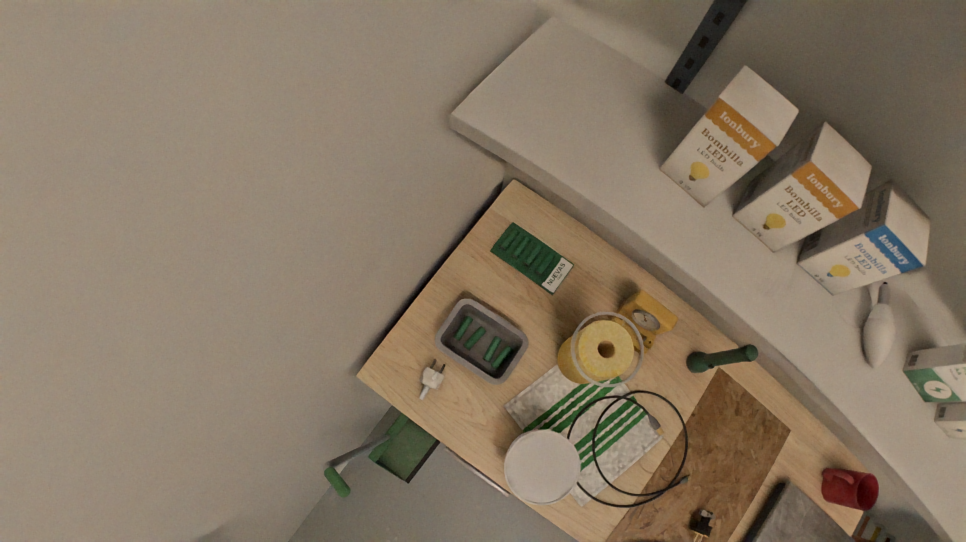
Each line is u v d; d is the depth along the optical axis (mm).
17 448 184
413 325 744
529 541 1515
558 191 377
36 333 165
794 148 284
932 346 328
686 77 352
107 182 158
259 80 197
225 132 203
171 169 188
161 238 212
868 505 583
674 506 685
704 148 298
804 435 693
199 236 240
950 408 297
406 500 1550
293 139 256
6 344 149
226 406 419
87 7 97
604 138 367
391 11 238
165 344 272
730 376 713
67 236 154
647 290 742
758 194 314
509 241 743
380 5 226
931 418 317
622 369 584
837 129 277
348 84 261
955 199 221
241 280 311
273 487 812
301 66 215
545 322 739
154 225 201
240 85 189
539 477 617
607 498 693
